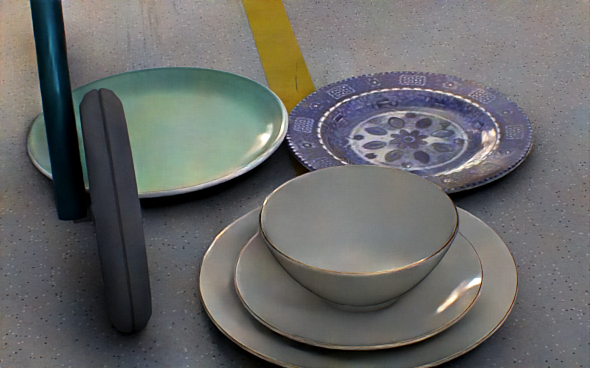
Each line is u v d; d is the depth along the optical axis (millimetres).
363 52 1464
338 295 966
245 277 1033
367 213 1076
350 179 1076
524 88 1374
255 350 950
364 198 1076
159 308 1048
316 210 1069
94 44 1510
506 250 1052
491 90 1324
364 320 1001
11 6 1627
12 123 1342
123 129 929
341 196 1076
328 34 1511
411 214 1059
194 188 1163
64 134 964
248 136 1276
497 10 1562
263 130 1281
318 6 1586
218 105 1338
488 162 1201
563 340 991
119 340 1011
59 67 964
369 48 1473
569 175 1212
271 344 978
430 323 982
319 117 1290
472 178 1172
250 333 987
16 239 1144
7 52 1501
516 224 1140
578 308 1027
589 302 1033
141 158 1246
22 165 1262
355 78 1357
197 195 1202
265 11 1575
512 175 1215
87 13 1594
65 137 965
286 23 1540
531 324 1011
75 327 1028
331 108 1308
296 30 1524
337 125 1293
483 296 1021
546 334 999
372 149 1253
